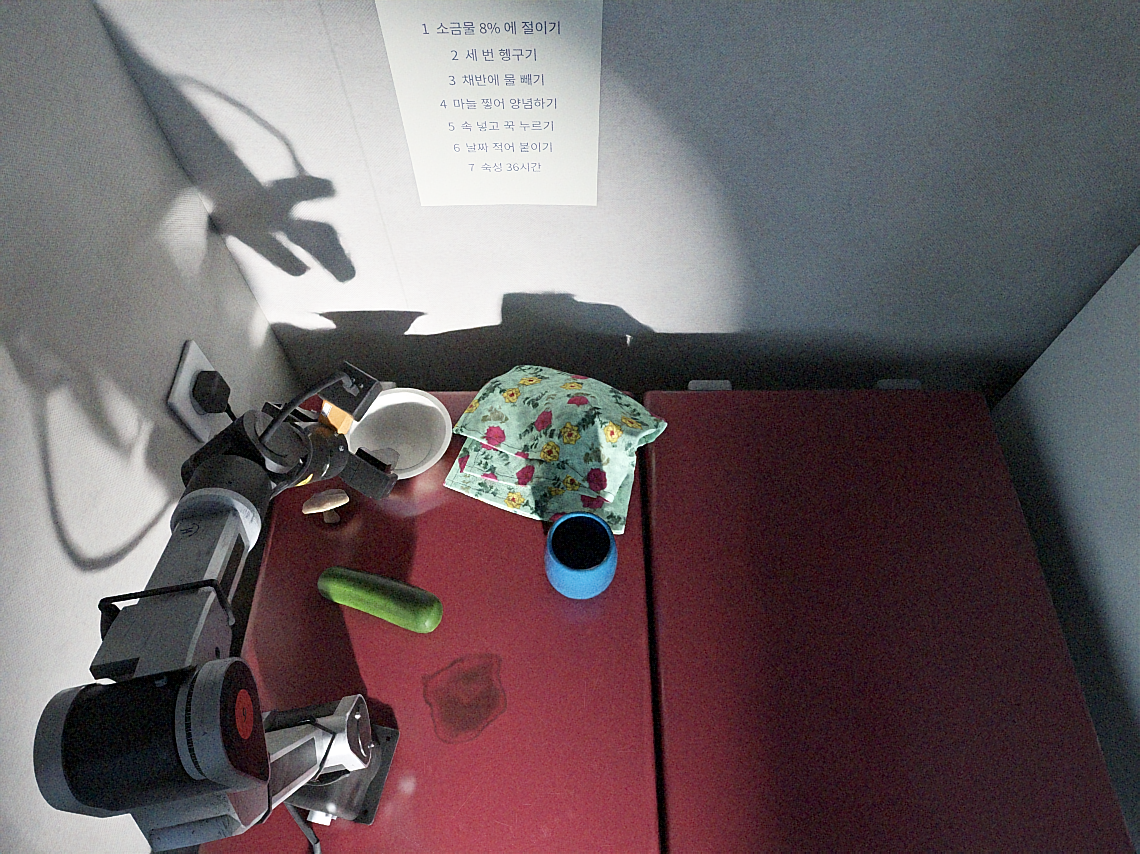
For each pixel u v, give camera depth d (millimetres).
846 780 763
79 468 648
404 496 929
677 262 948
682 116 766
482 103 753
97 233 673
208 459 565
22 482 581
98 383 674
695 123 773
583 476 912
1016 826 741
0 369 559
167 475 788
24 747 582
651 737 790
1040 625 841
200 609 433
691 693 807
